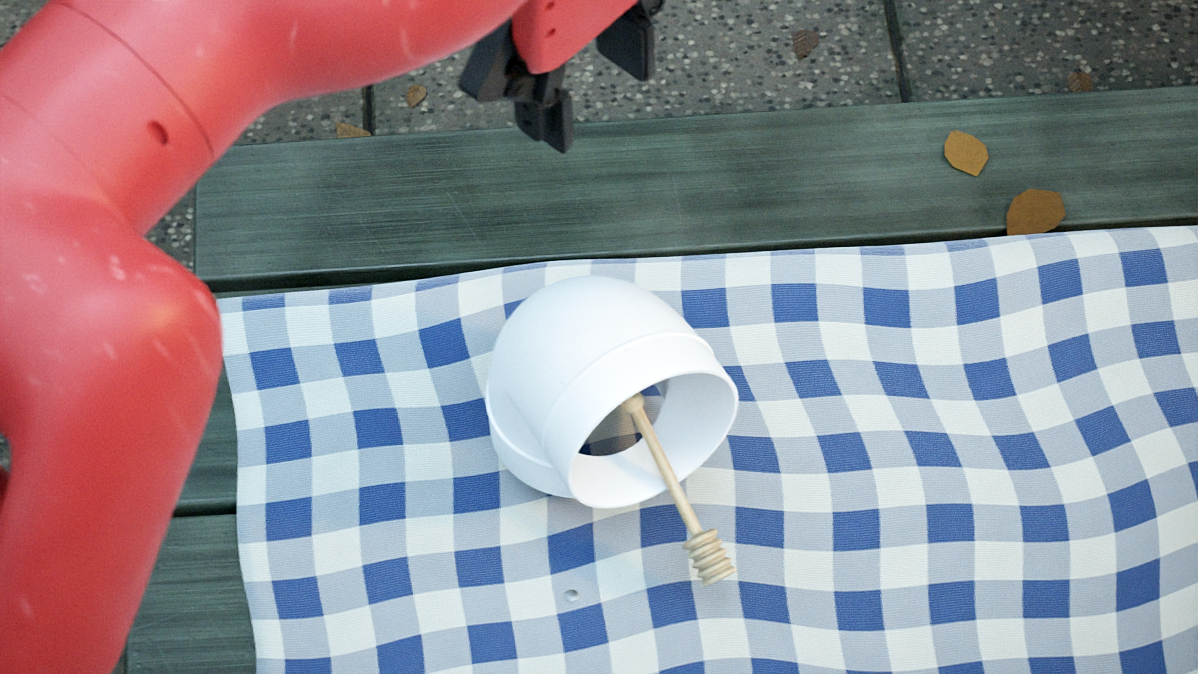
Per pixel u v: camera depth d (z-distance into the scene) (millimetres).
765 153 2216
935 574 1623
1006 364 1709
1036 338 1720
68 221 1042
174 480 1067
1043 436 1680
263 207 2191
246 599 1621
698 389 1610
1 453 2601
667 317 1567
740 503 1655
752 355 1719
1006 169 2202
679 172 2206
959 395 1698
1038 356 1713
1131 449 1672
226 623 1612
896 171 2203
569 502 1658
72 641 1063
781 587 1620
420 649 1599
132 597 1085
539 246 2164
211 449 1685
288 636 1604
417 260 2157
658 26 2912
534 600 1617
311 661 1594
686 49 2892
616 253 2160
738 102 2847
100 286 1019
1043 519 1644
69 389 1013
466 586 1624
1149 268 1747
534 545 1640
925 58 2880
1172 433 1679
